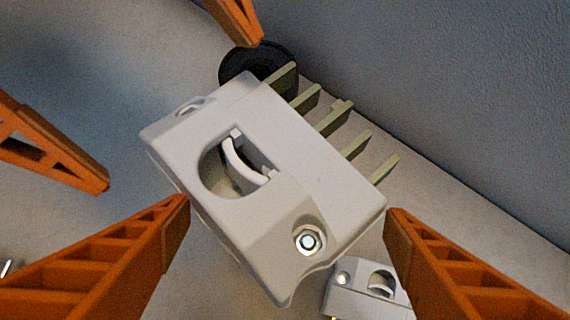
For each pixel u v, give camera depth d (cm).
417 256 9.1
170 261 10.1
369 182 11.2
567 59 18.5
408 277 9.7
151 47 38.6
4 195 32.9
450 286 7.5
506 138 25.2
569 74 19.0
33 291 6.5
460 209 31.3
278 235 9.3
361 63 29.6
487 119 25.1
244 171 10.0
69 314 6.0
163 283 29.7
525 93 21.6
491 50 21.0
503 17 19.1
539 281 28.9
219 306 28.9
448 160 31.4
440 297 7.7
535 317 7.2
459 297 7.1
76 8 40.9
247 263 9.4
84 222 31.7
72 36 39.4
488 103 24.0
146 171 33.3
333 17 27.7
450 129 28.3
